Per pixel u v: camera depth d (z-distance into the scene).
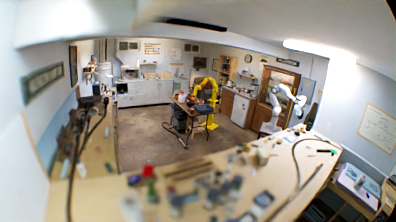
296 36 1.355
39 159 0.710
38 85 0.813
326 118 1.816
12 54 0.434
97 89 2.825
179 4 0.255
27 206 0.403
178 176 1.120
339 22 0.502
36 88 0.780
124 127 3.796
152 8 0.336
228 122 4.588
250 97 3.958
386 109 0.803
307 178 1.079
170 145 3.299
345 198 0.989
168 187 0.920
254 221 0.745
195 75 6.216
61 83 1.413
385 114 0.821
